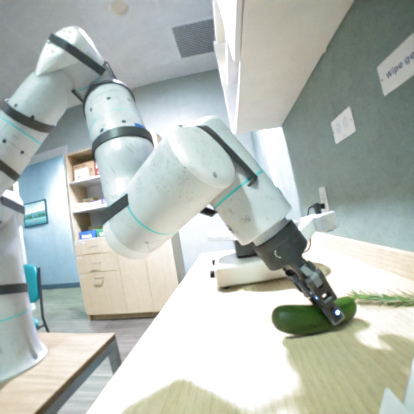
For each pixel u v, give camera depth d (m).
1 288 0.456
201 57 2.550
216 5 1.125
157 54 2.378
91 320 2.607
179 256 2.689
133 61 2.421
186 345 0.396
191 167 0.258
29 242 4.680
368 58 0.497
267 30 0.567
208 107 2.833
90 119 0.418
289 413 0.212
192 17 1.918
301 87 0.915
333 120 0.745
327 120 0.790
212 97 2.828
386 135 0.497
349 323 0.357
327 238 0.938
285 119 1.299
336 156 0.781
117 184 0.361
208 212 0.397
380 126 0.511
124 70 2.546
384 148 0.513
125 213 0.328
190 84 2.864
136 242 0.346
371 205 0.613
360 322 0.351
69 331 2.322
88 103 0.431
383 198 0.552
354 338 0.313
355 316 0.374
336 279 0.580
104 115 0.400
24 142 0.437
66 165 2.635
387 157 0.509
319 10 0.510
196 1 1.752
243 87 0.877
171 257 2.447
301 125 1.067
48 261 4.612
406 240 0.485
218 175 0.273
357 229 0.713
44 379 0.420
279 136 1.511
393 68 0.428
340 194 0.803
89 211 2.813
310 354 0.303
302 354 0.307
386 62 0.442
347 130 0.661
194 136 0.287
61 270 4.569
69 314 2.886
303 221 0.406
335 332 0.342
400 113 0.440
